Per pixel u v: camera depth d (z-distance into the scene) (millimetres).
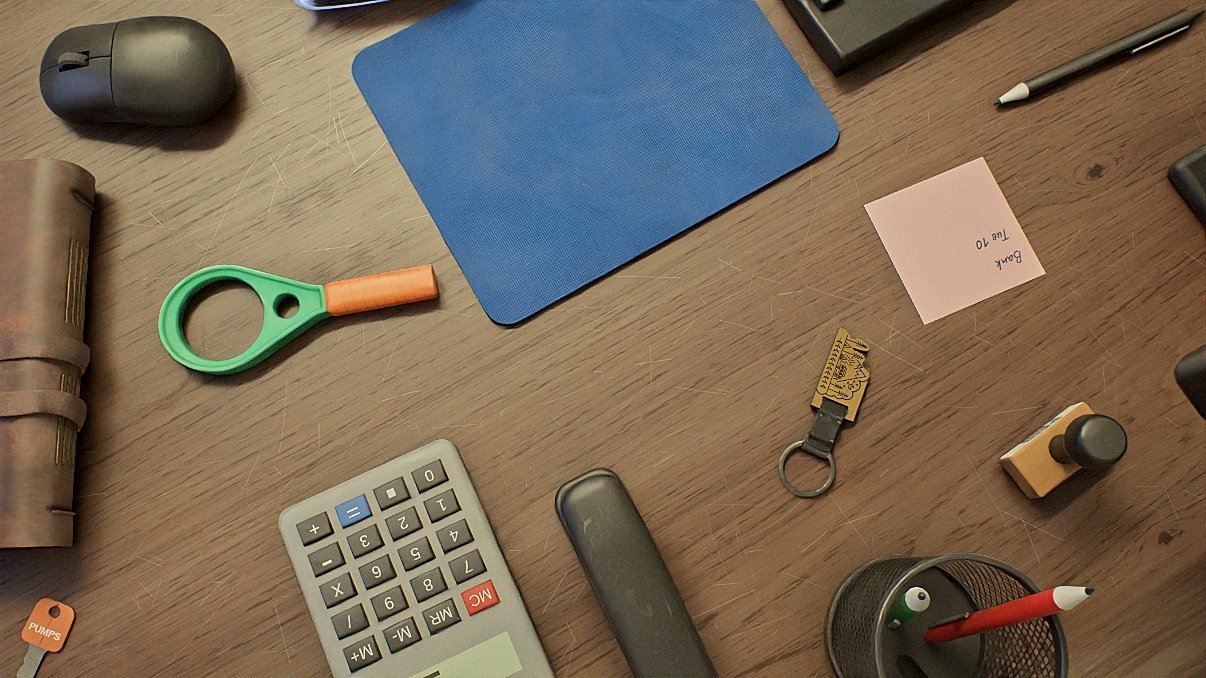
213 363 533
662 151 566
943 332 547
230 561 521
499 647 493
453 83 576
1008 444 533
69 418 509
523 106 573
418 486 514
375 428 536
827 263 556
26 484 489
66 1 592
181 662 510
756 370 542
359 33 587
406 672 492
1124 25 587
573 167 564
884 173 567
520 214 558
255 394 540
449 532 507
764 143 567
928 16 569
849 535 523
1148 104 576
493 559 505
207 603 516
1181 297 551
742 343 546
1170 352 544
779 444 534
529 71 577
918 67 582
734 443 534
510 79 576
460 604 500
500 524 525
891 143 571
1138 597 516
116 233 561
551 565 520
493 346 546
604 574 462
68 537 506
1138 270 554
